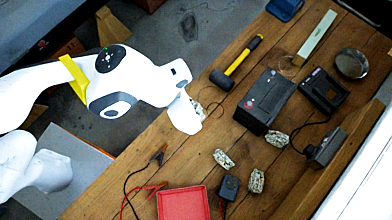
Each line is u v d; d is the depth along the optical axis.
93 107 0.553
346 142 0.805
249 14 2.277
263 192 0.955
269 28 1.171
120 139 1.944
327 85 1.050
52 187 1.082
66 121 1.991
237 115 0.976
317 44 1.144
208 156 0.997
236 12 2.284
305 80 1.058
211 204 0.943
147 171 0.981
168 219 0.921
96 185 0.967
